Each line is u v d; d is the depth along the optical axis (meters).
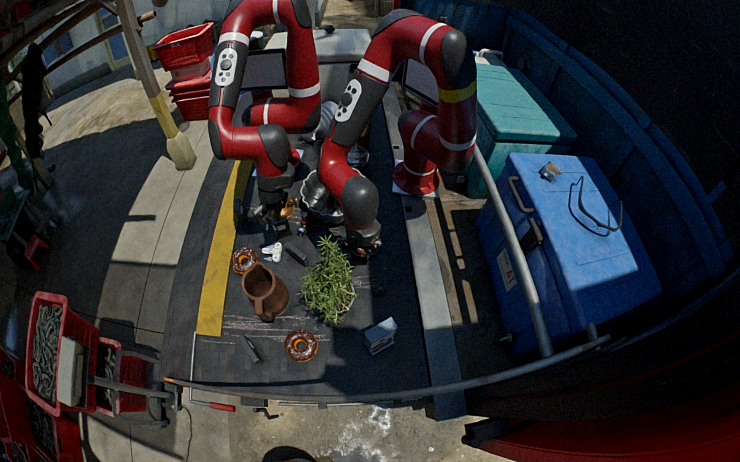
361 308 0.888
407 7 1.401
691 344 0.126
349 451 1.082
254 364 0.737
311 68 0.774
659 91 0.215
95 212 1.821
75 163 2.218
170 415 1.024
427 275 0.974
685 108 0.177
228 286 0.889
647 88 0.236
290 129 0.927
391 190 1.207
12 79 0.810
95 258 1.548
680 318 0.153
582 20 0.325
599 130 0.940
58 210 1.759
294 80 0.788
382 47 0.566
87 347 0.580
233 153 0.619
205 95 2.434
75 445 0.504
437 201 1.184
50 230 1.591
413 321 0.869
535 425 0.472
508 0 0.515
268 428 1.113
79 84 3.831
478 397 0.623
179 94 2.337
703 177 0.165
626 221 0.682
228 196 1.127
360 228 0.724
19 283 1.099
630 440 0.165
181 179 2.136
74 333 0.672
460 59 0.490
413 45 0.518
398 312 0.886
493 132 0.932
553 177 0.742
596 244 0.624
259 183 0.721
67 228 1.655
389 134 1.442
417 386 0.736
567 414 0.292
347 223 0.727
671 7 0.147
